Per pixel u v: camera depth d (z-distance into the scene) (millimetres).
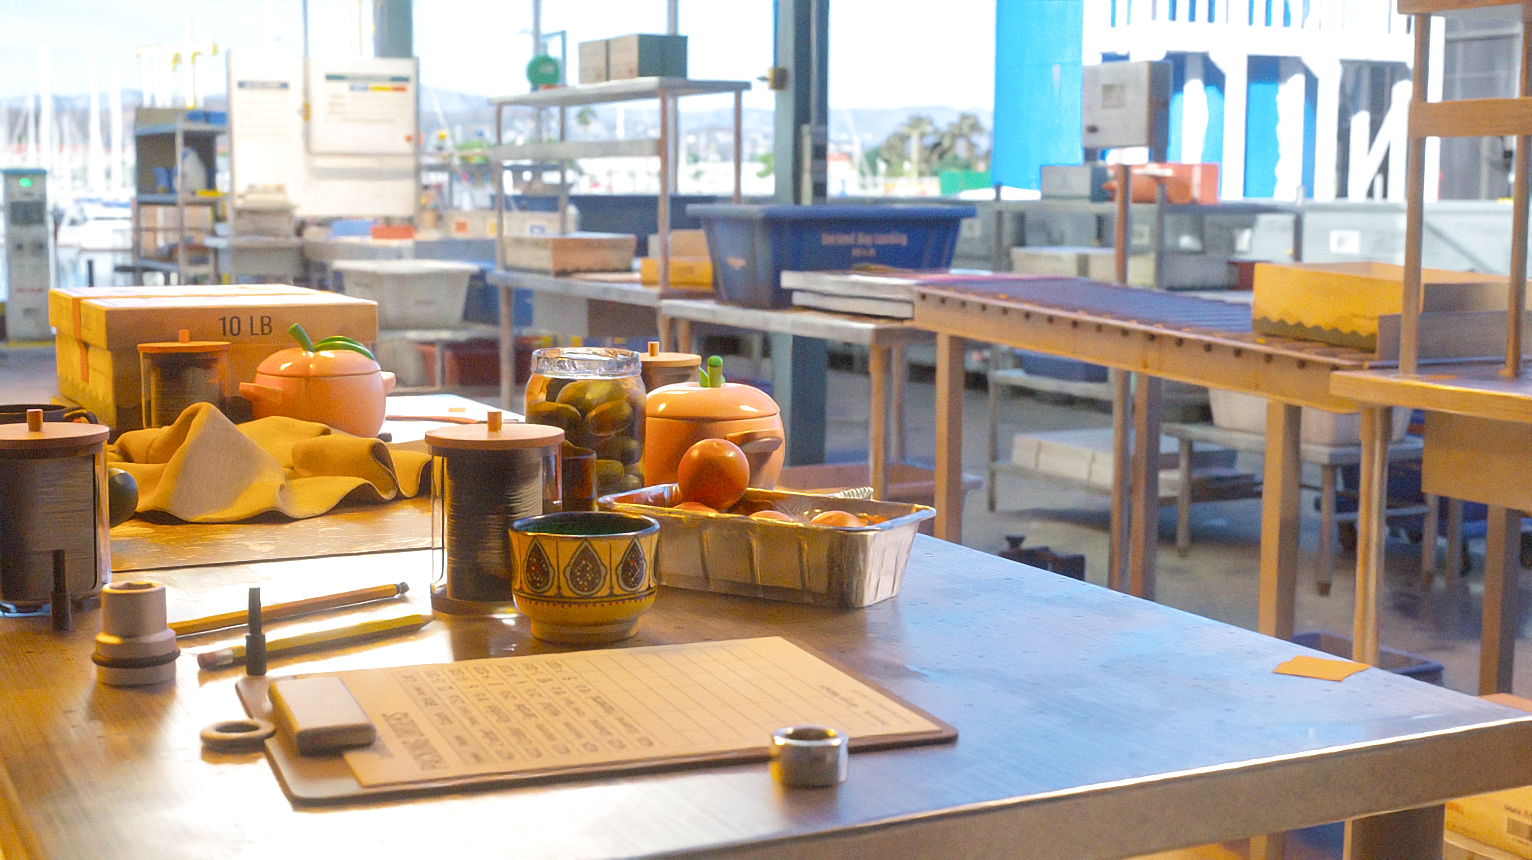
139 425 1989
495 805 869
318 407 1910
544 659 1115
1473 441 2869
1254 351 3275
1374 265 3527
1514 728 1017
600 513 1239
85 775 908
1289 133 15080
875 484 4283
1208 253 9598
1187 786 924
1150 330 3472
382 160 10088
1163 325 3507
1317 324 3295
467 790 889
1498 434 2827
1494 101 2699
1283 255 9115
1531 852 2774
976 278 4373
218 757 939
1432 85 15214
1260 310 3417
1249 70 14950
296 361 1919
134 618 1071
